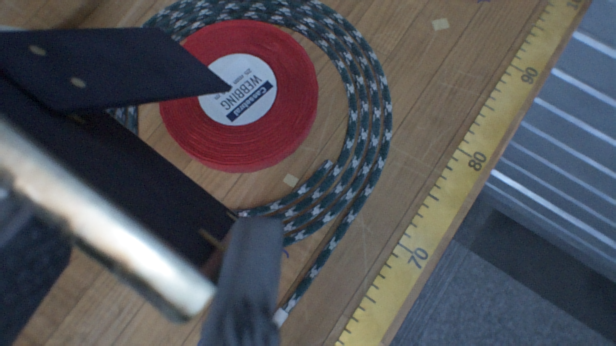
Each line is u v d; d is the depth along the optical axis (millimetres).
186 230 99
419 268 323
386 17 389
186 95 169
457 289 1177
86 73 128
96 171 87
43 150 73
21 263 86
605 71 605
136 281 72
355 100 358
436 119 359
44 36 129
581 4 387
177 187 153
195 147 330
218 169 343
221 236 126
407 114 361
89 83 125
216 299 74
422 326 1151
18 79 104
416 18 388
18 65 109
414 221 333
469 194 340
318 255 329
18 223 85
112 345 313
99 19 395
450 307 1163
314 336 312
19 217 87
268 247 85
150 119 364
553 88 694
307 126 334
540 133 817
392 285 320
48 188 71
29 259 88
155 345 312
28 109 94
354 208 331
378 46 381
